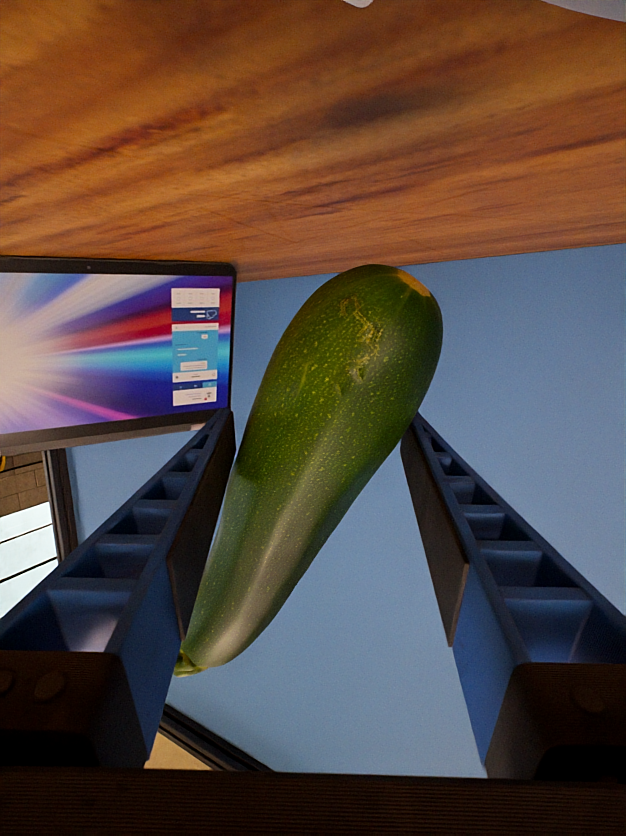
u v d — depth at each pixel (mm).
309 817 51
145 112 155
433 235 401
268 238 388
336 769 838
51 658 75
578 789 54
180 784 54
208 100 148
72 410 511
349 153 199
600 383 513
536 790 54
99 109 152
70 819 51
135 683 82
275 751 921
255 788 54
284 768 915
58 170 207
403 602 700
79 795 53
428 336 130
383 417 136
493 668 83
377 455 147
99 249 412
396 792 54
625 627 80
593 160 219
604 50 128
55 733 65
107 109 152
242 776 55
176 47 120
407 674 719
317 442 139
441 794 53
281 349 142
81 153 189
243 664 929
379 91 146
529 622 89
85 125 163
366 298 127
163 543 100
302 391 135
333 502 156
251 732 952
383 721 760
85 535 1182
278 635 860
